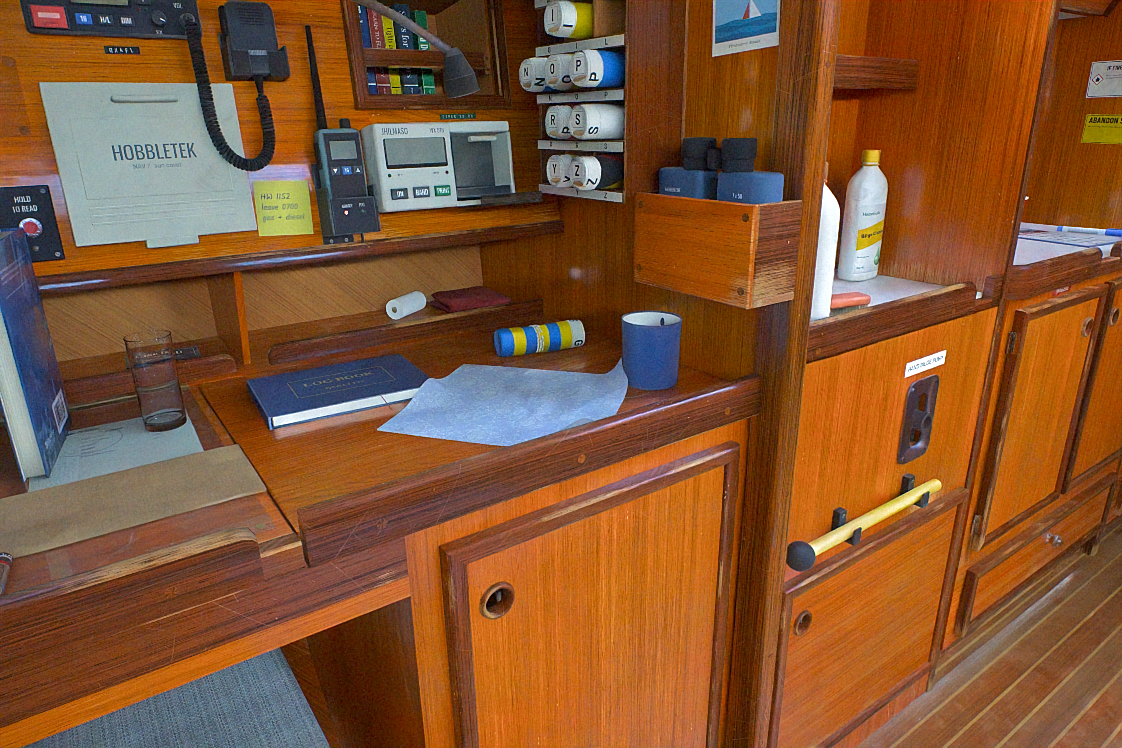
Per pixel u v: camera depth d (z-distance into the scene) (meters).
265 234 1.000
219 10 0.909
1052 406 1.539
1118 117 1.805
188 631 0.622
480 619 0.793
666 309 1.098
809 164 0.840
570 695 0.912
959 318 1.226
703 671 1.071
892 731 1.479
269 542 0.639
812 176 0.846
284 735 0.872
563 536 0.832
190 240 0.923
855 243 1.396
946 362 1.239
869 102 1.424
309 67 1.002
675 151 0.991
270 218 1.001
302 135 1.010
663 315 1.018
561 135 0.984
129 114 0.867
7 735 0.560
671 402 0.875
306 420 0.896
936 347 1.205
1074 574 1.972
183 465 0.778
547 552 0.825
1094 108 1.843
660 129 0.966
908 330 1.139
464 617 0.770
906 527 1.271
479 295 1.405
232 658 0.652
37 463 0.751
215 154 0.924
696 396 0.896
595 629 0.907
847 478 1.149
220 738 0.869
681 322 0.971
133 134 0.870
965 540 1.488
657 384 0.976
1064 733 1.465
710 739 1.121
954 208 1.331
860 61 1.235
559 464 0.791
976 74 1.254
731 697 1.139
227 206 0.941
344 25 1.016
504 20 1.158
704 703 1.095
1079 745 1.436
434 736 0.816
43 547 0.628
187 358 1.102
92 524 0.665
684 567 0.979
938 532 1.370
